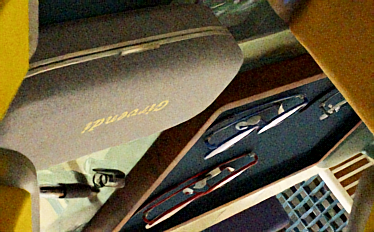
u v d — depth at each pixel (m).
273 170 0.877
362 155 3.485
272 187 3.541
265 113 0.690
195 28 0.422
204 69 0.417
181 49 0.406
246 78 0.584
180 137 0.581
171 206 0.760
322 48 0.549
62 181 3.441
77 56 0.366
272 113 0.703
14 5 0.087
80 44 0.372
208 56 0.416
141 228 0.744
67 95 0.353
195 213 0.786
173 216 0.771
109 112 0.387
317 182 3.707
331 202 3.470
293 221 3.531
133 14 0.404
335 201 3.320
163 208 0.748
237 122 0.663
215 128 0.641
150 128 0.438
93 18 0.389
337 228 3.690
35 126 0.351
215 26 0.436
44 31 0.366
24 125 0.345
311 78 0.625
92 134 0.397
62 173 3.365
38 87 0.346
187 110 0.450
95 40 0.378
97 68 0.368
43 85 0.347
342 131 0.893
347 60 0.538
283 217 1.870
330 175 3.317
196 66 0.411
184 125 0.576
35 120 0.347
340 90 0.548
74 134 0.383
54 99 0.349
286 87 0.605
